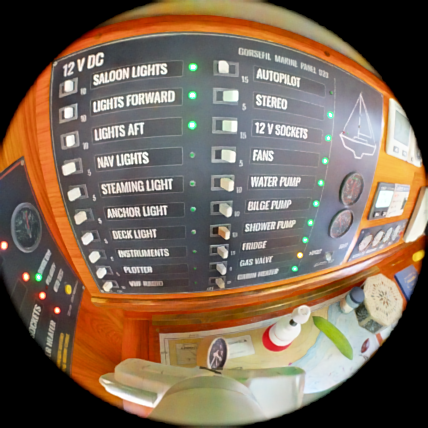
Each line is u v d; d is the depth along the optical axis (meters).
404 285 0.419
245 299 0.314
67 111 0.136
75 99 0.140
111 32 0.112
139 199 0.208
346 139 0.205
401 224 0.337
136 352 0.343
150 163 0.191
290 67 0.156
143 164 0.190
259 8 0.096
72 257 0.236
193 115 0.174
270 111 0.181
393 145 0.207
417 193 0.303
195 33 0.129
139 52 0.131
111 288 0.270
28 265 0.133
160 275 0.267
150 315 0.435
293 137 0.198
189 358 0.347
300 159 0.212
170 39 0.129
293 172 0.219
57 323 0.157
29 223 0.144
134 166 0.190
